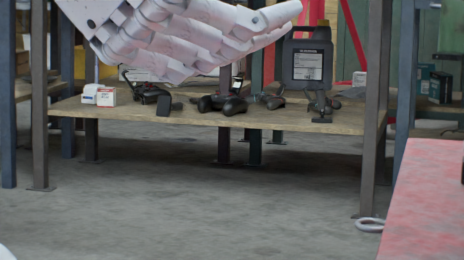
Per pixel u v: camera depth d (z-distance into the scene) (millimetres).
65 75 3474
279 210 2872
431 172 1166
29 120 4347
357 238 2588
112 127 4218
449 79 3332
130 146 3800
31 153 3611
